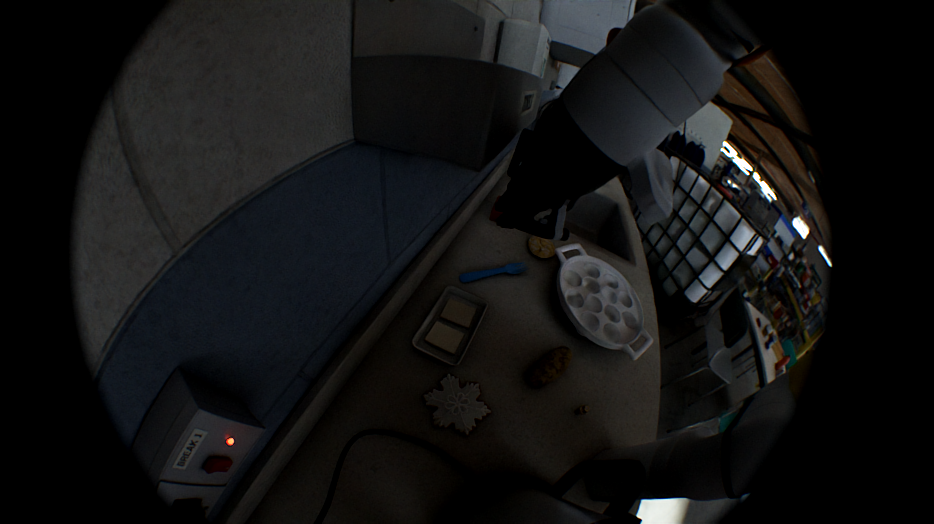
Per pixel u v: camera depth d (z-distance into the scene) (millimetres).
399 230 341
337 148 172
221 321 115
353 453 236
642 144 105
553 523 86
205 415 67
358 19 108
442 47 214
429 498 203
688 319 1501
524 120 243
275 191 134
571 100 121
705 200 1106
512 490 182
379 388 316
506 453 260
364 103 155
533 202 216
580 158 138
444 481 225
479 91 119
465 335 396
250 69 72
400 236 351
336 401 288
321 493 176
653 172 110
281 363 190
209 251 97
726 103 2090
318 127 144
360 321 332
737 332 583
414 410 300
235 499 88
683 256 1337
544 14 488
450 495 209
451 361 360
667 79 63
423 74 124
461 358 350
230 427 86
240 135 91
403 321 406
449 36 211
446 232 494
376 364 343
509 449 264
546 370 330
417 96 136
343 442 245
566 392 332
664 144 3128
